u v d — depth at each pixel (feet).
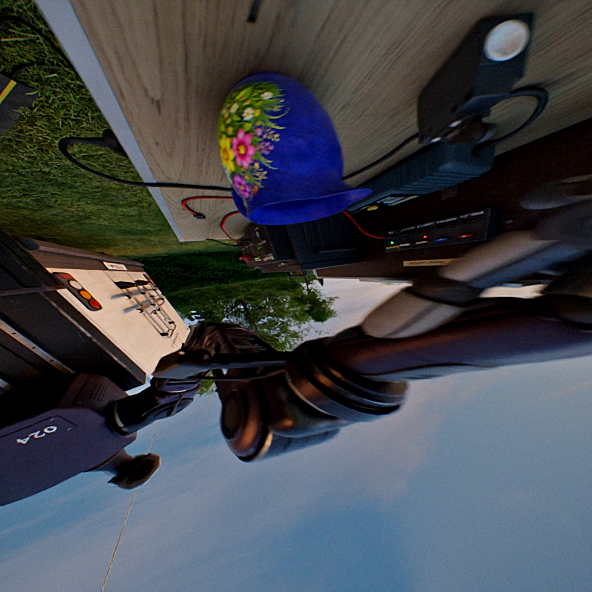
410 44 0.367
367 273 1.994
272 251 1.452
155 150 0.577
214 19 0.296
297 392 0.285
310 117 0.385
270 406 0.307
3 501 0.905
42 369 1.275
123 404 1.255
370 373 0.236
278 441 0.296
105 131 0.631
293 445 0.313
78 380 1.222
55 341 1.284
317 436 0.337
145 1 0.268
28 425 0.884
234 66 0.368
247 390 0.372
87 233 6.357
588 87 0.537
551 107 0.603
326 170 0.442
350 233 1.644
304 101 0.378
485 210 0.942
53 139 2.275
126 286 6.039
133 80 0.370
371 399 0.241
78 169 2.912
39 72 1.586
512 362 0.178
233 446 0.317
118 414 1.179
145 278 9.328
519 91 0.509
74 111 1.953
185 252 14.274
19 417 0.890
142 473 1.261
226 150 0.440
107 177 0.707
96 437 1.061
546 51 0.415
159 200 0.939
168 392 1.221
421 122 0.510
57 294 1.374
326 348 0.300
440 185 0.925
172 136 0.529
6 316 1.143
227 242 11.946
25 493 0.929
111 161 2.832
